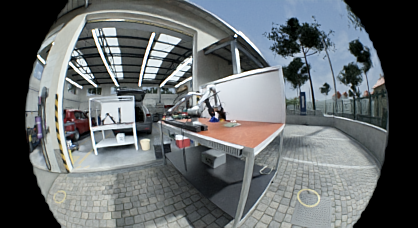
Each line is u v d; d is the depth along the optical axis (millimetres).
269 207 675
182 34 2348
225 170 1220
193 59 2453
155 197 888
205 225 586
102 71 4564
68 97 2534
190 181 1002
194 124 787
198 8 1788
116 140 2270
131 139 2530
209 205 846
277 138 3068
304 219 328
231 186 893
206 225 587
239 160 1467
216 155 1377
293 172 1129
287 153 1830
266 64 2607
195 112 785
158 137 2494
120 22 1147
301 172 1051
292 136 3041
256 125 964
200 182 988
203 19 2320
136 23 1432
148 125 3626
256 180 926
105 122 2336
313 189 620
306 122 5185
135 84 8279
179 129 887
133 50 4040
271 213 588
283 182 994
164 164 1743
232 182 958
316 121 4534
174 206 806
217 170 1232
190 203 873
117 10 764
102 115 2251
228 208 607
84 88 4590
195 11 1972
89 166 985
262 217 578
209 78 2599
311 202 464
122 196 733
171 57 5913
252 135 586
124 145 2543
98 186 686
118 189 818
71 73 2385
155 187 1073
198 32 2256
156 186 1097
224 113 1257
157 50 4512
